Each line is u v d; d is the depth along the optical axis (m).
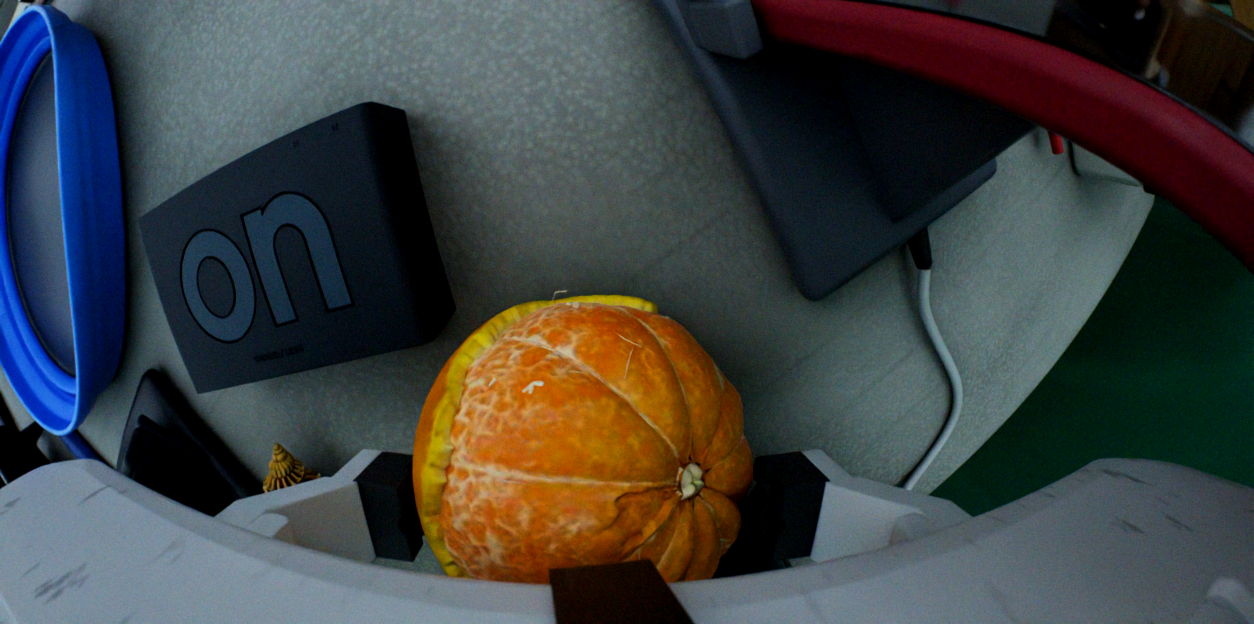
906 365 0.136
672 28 0.090
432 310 0.091
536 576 0.057
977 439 0.158
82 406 0.068
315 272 0.081
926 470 0.157
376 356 0.111
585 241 0.110
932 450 0.150
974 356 0.142
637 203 0.109
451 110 0.096
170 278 0.073
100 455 0.104
